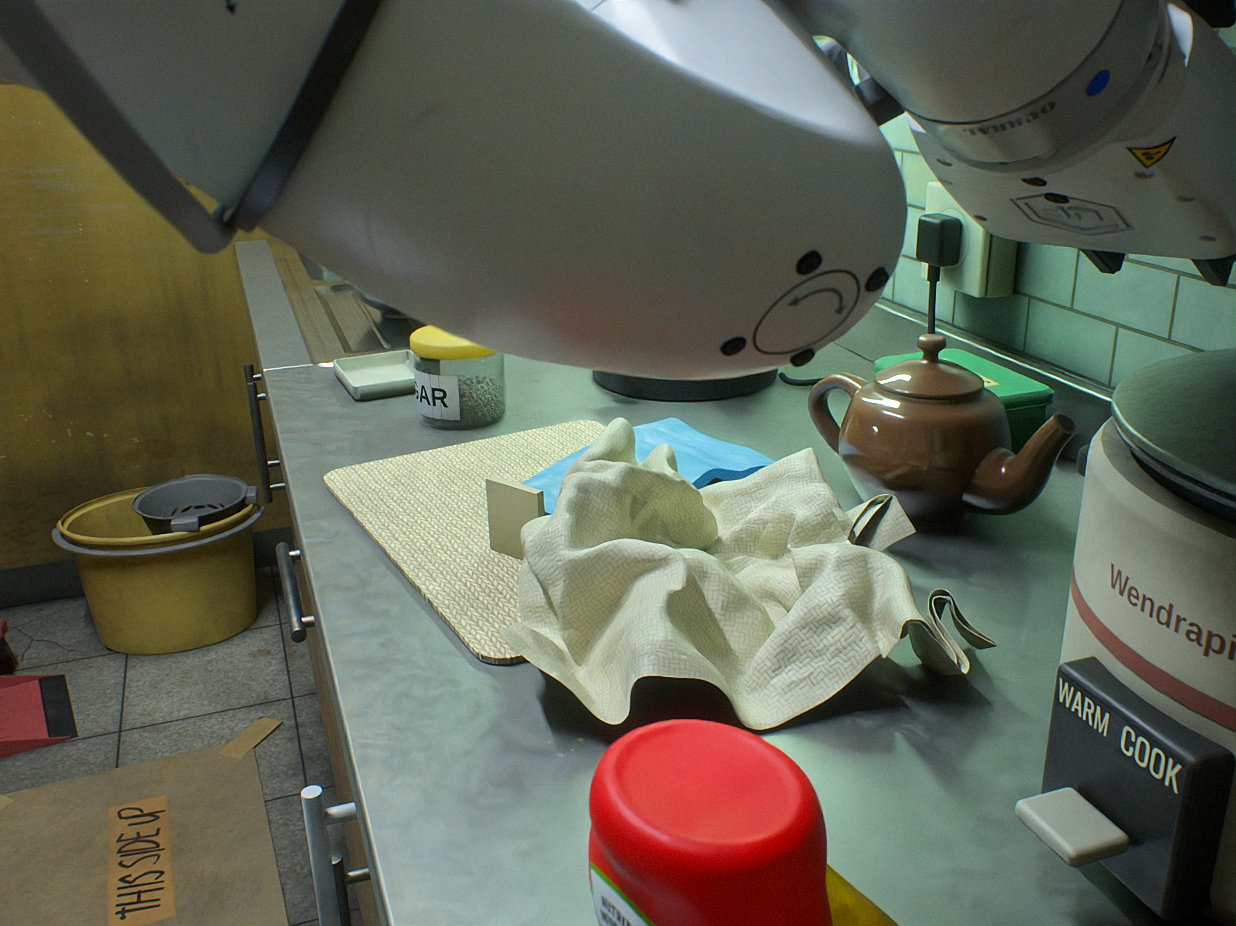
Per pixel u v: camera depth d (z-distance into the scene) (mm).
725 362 270
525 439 951
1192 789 393
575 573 604
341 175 205
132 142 161
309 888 1684
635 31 266
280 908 1642
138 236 2357
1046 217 418
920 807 512
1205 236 393
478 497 839
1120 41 312
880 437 761
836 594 590
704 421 999
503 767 545
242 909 1642
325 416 1033
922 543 763
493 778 538
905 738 560
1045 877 469
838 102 255
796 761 545
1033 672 613
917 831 497
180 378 2479
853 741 559
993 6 277
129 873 1716
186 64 198
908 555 747
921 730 566
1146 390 460
